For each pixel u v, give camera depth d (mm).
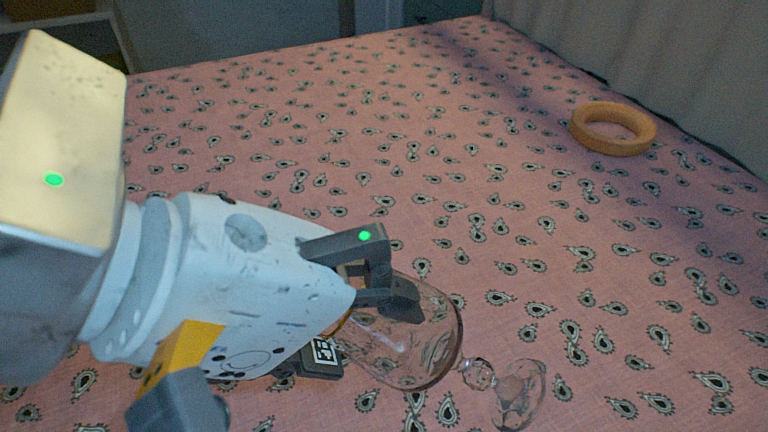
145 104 920
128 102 925
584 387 494
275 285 212
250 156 794
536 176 755
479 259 625
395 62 1055
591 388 494
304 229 243
